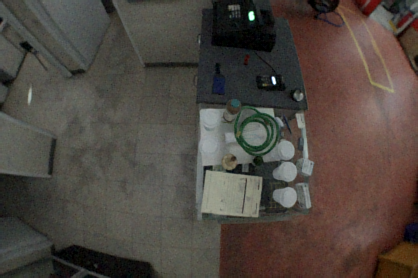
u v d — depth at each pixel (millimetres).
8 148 978
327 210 1752
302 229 1697
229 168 864
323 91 2097
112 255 1535
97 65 2028
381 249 1605
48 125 1811
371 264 1552
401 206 1769
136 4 1125
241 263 1598
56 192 1635
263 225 1700
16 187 1566
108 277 1054
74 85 1952
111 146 1805
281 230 1692
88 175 1717
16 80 1951
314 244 1656
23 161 1198
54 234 1505
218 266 1582
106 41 2125
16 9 655
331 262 1596
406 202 1786
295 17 2414
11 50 1621
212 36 939
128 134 1844
